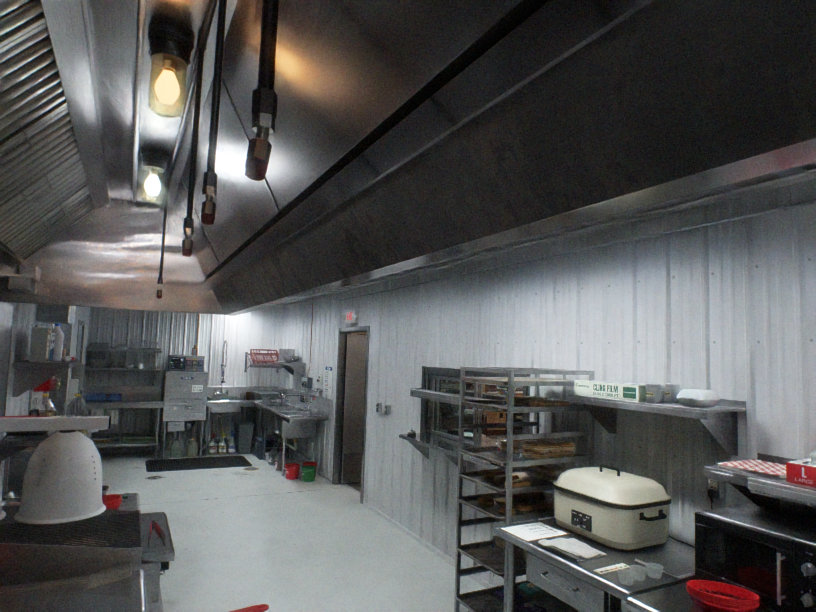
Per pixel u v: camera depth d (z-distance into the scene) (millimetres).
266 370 10345
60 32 1313
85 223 3007
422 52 818
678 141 565
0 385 3056
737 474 2201
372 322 6668
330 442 7742
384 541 5277
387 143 1007
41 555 2168
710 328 2787
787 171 2374
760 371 2548
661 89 554
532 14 636
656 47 539
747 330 2600
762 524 2113
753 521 2151
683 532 2838
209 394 9799
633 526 2593
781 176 2507
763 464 2334
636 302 3210
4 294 2817
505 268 4372
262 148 594
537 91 681
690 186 608
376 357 6512
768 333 2524
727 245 2734
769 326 2523
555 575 2509
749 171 553
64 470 1464
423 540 5210
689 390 2607
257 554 4827
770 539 1995
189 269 3242
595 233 3537
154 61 1437
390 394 6105
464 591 4208
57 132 1829
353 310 7109
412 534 5397
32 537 2430
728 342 2696
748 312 2602
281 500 6592
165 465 8253
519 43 667
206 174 1030
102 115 1967
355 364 7667
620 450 3237
